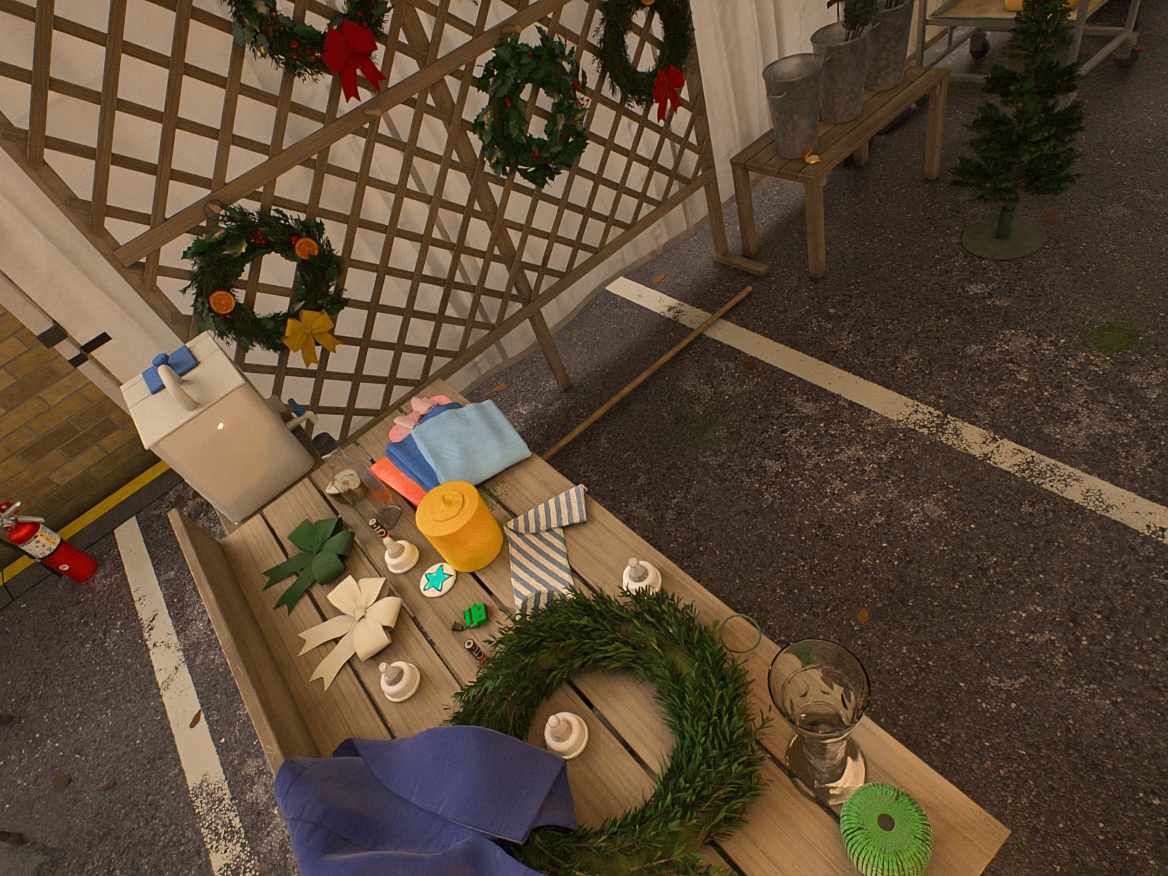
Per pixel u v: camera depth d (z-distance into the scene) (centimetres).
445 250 213.1
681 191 244.8
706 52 239.6
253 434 128.2
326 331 176.9
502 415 119.1
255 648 94.9
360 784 76.1
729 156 269.5
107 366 169.0
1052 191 210.7
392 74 179.7
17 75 127.4
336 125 164.4
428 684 89.1
